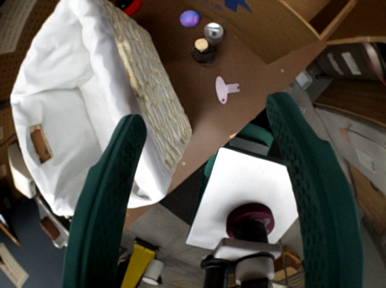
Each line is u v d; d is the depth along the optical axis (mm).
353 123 543
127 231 1921
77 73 214
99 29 85
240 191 471
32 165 164
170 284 2561
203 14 222
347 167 1108
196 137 320
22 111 150
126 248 2156
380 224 510
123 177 62
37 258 454
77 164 260
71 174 243
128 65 145
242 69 259
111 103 101
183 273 2185
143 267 1550
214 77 273
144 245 1836
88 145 291
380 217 512
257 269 285
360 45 264
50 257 565
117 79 103
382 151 346
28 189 384
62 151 236
